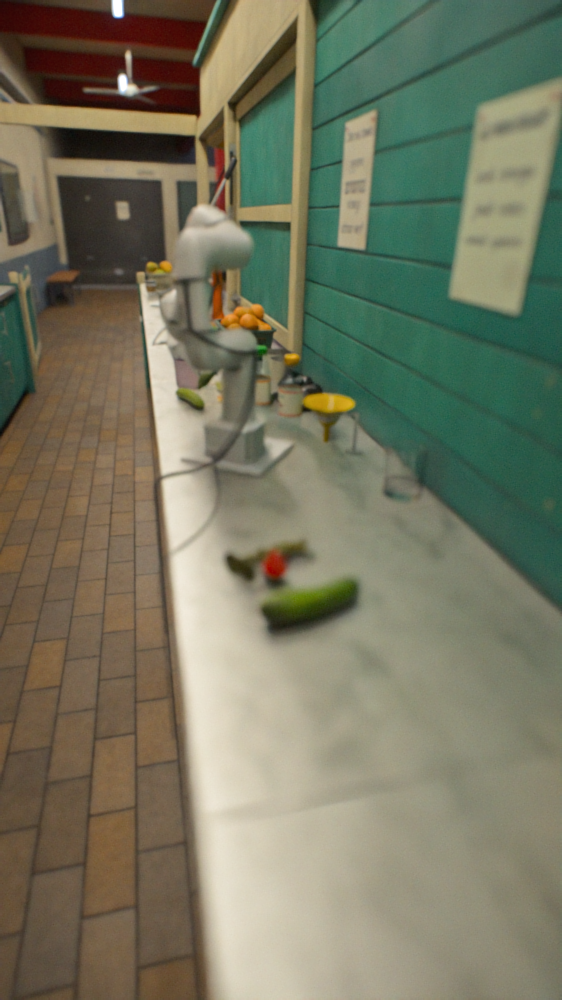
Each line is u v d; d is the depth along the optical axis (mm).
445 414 1098
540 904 468
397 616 808
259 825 523
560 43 739
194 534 1003
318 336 1851
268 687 678
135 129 4232
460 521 1073
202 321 1108
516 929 451
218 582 872
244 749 598
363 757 593
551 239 781
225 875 483
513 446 900
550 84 757
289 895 470
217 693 668
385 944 439
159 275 4305
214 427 1260
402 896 471
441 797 554
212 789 555
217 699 659
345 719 638
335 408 1345
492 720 642
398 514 1092
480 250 939
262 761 585
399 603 836
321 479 1232
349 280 1540
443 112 1023
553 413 804
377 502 1137
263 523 1046
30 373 4881
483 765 590
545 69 769
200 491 1162
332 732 621
